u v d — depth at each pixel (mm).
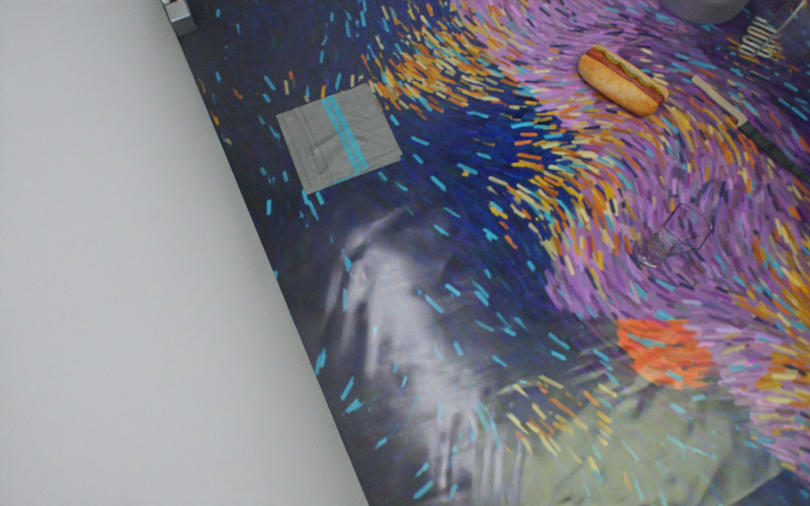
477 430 625
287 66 824
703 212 734
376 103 788
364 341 663
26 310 89
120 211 163
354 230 720
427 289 689
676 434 625
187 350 169
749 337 669
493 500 597
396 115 791
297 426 327
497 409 634
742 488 603
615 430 626
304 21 859
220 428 168
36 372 84
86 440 90
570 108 798
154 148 259
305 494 259
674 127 787
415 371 650
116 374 112
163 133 306
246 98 801
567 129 784
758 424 629
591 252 710
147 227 185
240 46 839
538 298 686
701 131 785
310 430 380
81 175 142
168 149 299
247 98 801
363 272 697
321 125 778
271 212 729
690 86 815
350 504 426
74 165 140
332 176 746
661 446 619
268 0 876
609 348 662
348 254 707
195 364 171
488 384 644
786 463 614
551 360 656
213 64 825
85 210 134
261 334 345
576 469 609
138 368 124
